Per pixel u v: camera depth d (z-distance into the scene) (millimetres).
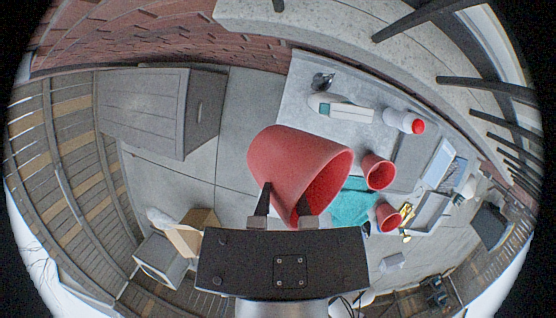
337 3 130
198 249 1826
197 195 1768
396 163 478
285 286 74
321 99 332
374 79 350
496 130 124
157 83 717
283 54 501
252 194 1660
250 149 188
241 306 67
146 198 1973
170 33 328
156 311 1494
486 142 147
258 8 145
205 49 594
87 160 1106
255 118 1353
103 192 1424
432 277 2306
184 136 850
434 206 552
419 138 433
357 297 410
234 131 1417
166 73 695
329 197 205
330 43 179
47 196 462
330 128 487
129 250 1941
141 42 384
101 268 1145
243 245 93
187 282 2309
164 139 850
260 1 140
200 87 876
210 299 2174
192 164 1606
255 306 63
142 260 1641
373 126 465
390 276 2256
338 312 372
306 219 118
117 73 697
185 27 289
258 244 93
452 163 447
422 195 539
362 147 497
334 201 536
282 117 492
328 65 390
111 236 1529
